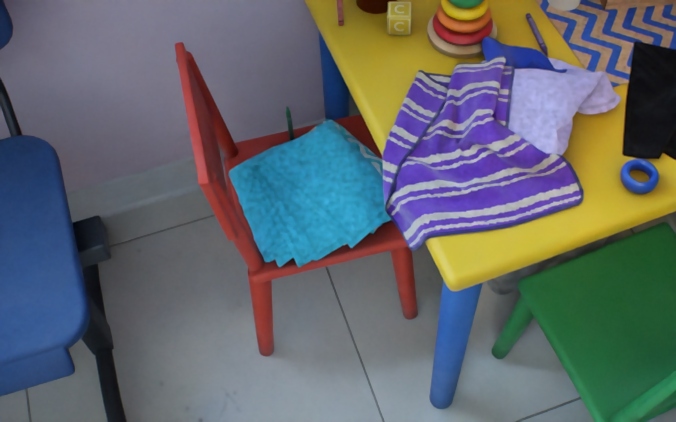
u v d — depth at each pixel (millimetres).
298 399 1374
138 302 1498
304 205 1214
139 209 1621
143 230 1591
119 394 1337
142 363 1425
